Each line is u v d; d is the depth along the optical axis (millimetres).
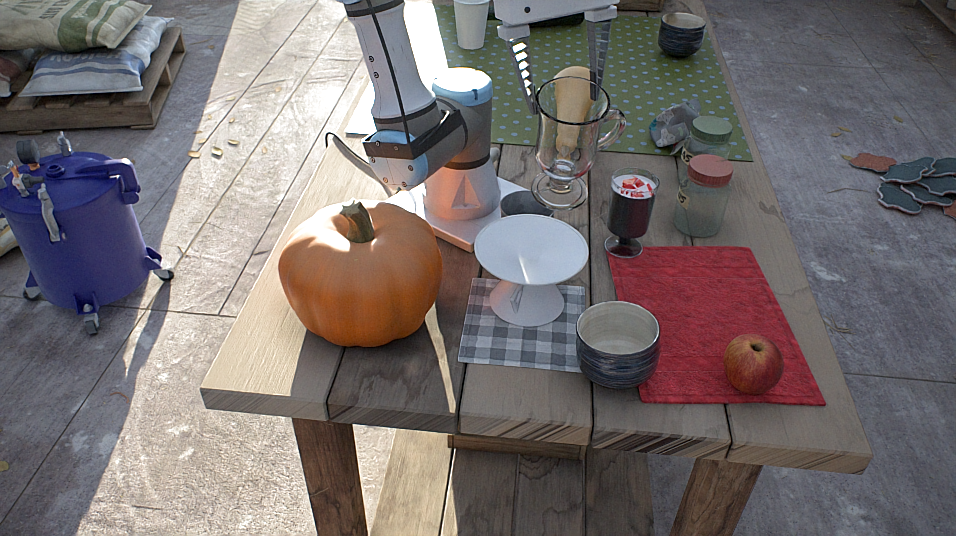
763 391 862
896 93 3325
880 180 2744
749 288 1041
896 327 2122
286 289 924
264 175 2689
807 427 855
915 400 1908
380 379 900
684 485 1695
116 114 2885
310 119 3028
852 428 856
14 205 1848
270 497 1649
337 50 3577
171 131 2928
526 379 905
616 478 1447
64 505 1624
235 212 2504
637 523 1371
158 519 1602
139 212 2493
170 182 2641
